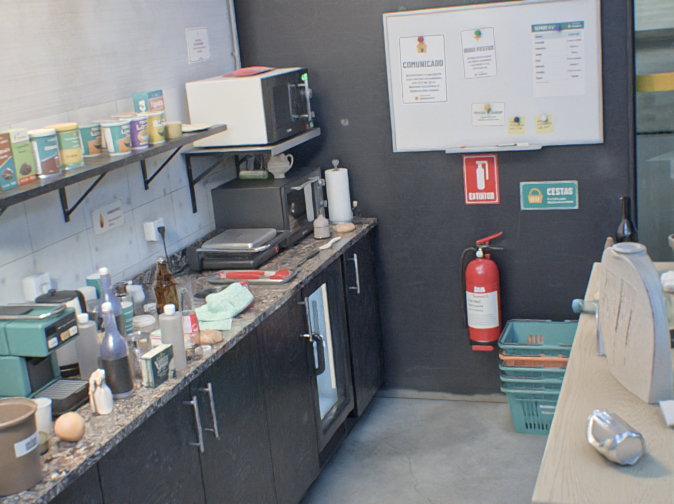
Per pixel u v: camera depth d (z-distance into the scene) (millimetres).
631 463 1595
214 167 3858
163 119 3297
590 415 1683
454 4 3997
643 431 1721
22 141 2656
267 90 3696
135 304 3295
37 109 2973
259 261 3659
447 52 4047
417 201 4285
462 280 4203
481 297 4131
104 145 3219
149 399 2490
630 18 3786
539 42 3914
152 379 2553
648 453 1639
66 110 3116
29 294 2906
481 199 4184
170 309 2639
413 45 4086
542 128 4004
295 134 4055
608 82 3883
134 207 3508
